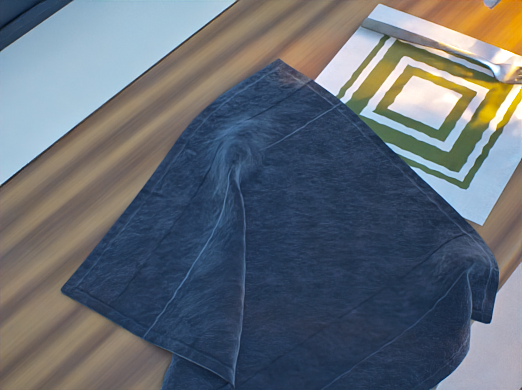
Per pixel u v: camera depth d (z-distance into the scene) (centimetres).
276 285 66.2
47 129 78.4
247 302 65.4
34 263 69.1
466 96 77.8
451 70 80.0
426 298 63.9
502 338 170.4
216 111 78.2
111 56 84.1
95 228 71.0
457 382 165.1
